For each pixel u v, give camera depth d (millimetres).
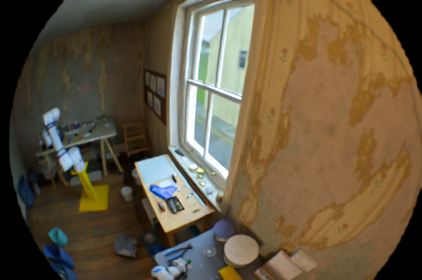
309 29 403
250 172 846
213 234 1022
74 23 928
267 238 823
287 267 626
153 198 1235
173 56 1346
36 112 1340
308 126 530
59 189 1666
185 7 1121
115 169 2470
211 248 919
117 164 2360
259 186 809
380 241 245
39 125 1479
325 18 331
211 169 1441
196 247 913
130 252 1183
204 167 1503
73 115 1993
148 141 3033
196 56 1357
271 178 732
